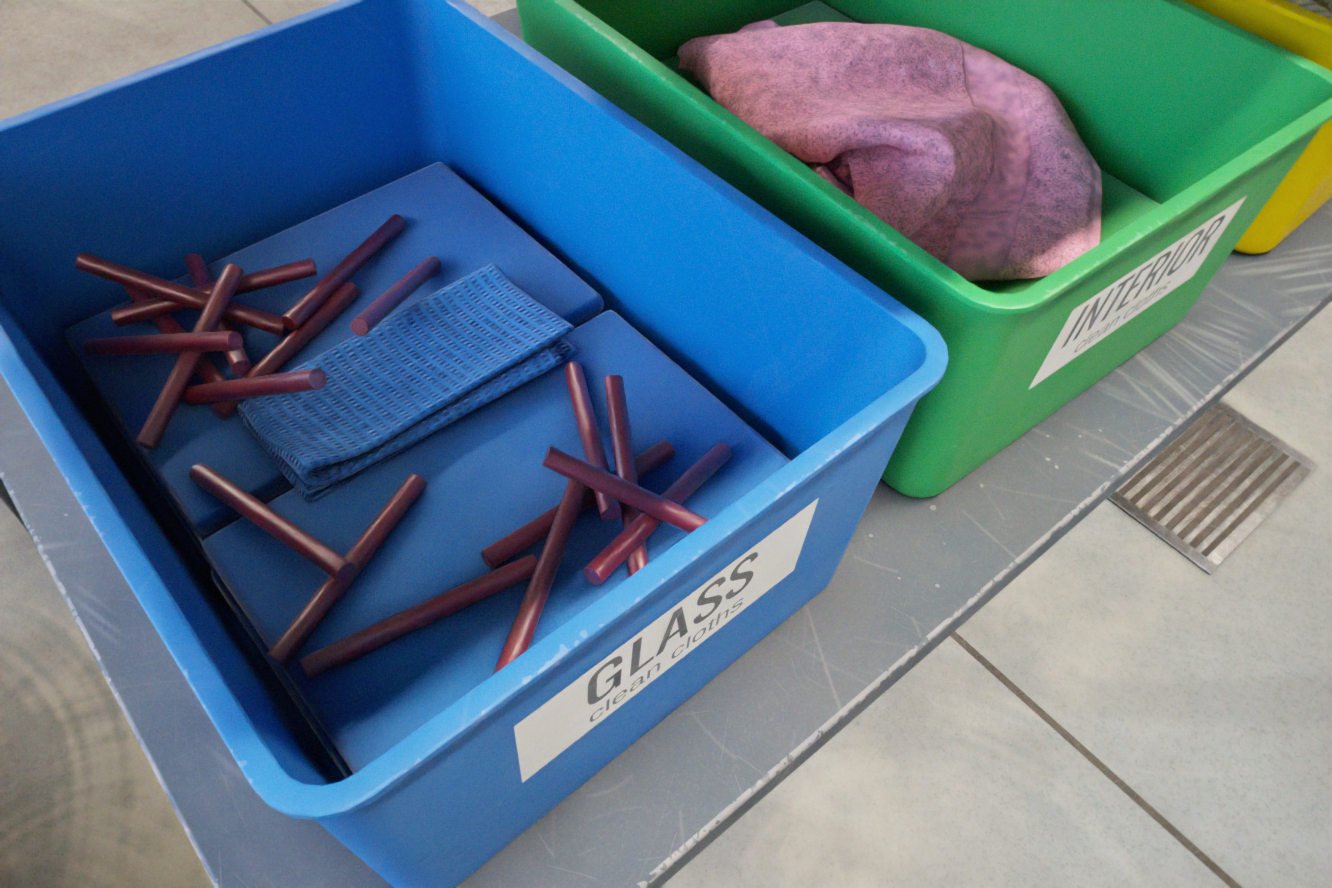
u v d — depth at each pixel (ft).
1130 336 1.951
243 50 1.791
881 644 1.676
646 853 1.456
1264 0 1.954
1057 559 3.054
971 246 1.869
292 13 5.022
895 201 1.807
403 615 1.401
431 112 2.104
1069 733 2.703
